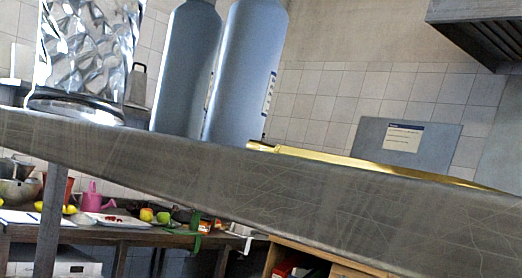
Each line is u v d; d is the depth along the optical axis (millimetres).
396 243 128
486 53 2315
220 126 602
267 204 158
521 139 2356
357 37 2969
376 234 132
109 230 2220
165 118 679
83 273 2326
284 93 3358
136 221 2551
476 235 114
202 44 655
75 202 2789
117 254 2374
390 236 129
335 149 3081
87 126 237
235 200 168
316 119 3178
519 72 2362
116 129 220
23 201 2312
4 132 307
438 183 122
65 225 2097
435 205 121
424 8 2682
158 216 2650
